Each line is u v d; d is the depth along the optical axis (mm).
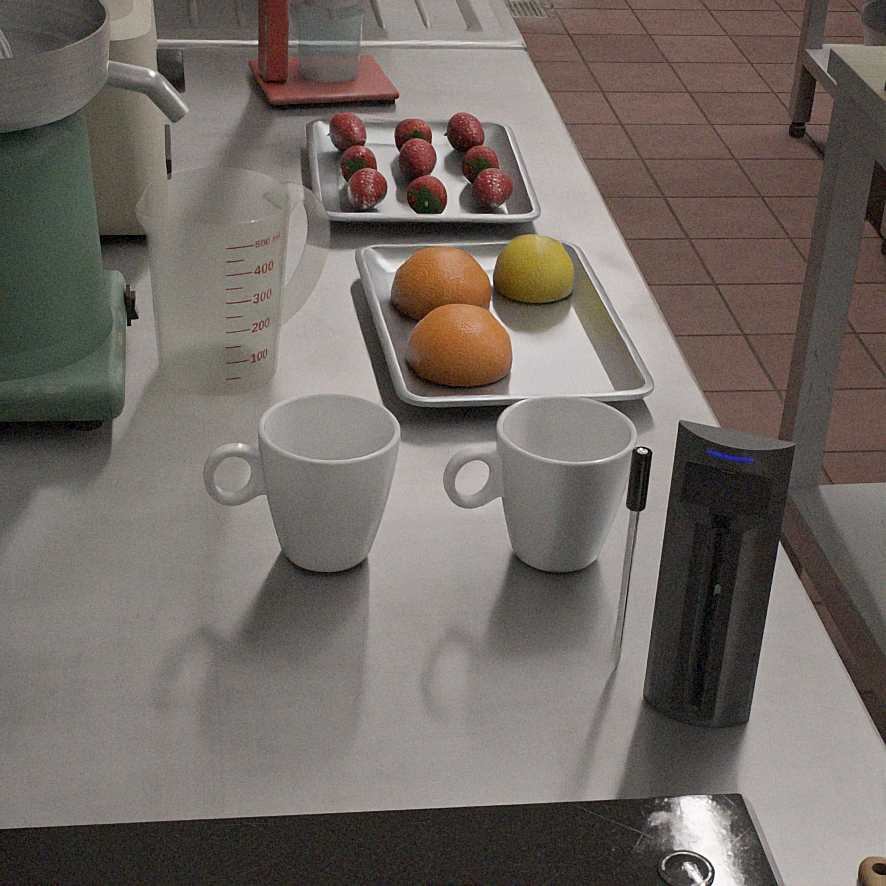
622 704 965
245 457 1022
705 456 882
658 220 3760
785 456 878
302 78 1686
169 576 1040
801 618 1038
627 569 955
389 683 970
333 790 897
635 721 954
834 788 918
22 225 1112
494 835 750
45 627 995
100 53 1102
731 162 4043
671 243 3669
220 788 894
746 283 3534
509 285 1347
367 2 1933
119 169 1371
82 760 906
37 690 950
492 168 1480
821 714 967
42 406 1146
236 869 726
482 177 1472
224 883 720
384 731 937
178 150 1561
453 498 1040
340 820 753
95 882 717
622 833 755
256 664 977
